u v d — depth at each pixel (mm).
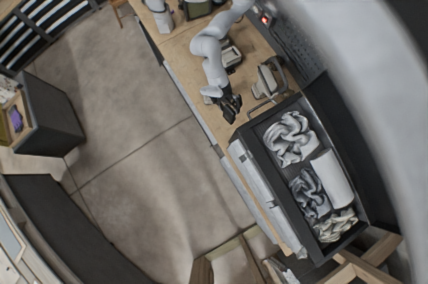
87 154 2091
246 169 862
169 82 2143
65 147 1810
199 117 1307
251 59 1195
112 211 2068
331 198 763
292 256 1819
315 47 141
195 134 2122
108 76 2136
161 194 2088
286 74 1195
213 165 2111
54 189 1773
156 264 2050
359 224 787
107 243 1848
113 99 2124
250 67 1192
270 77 962
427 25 54
